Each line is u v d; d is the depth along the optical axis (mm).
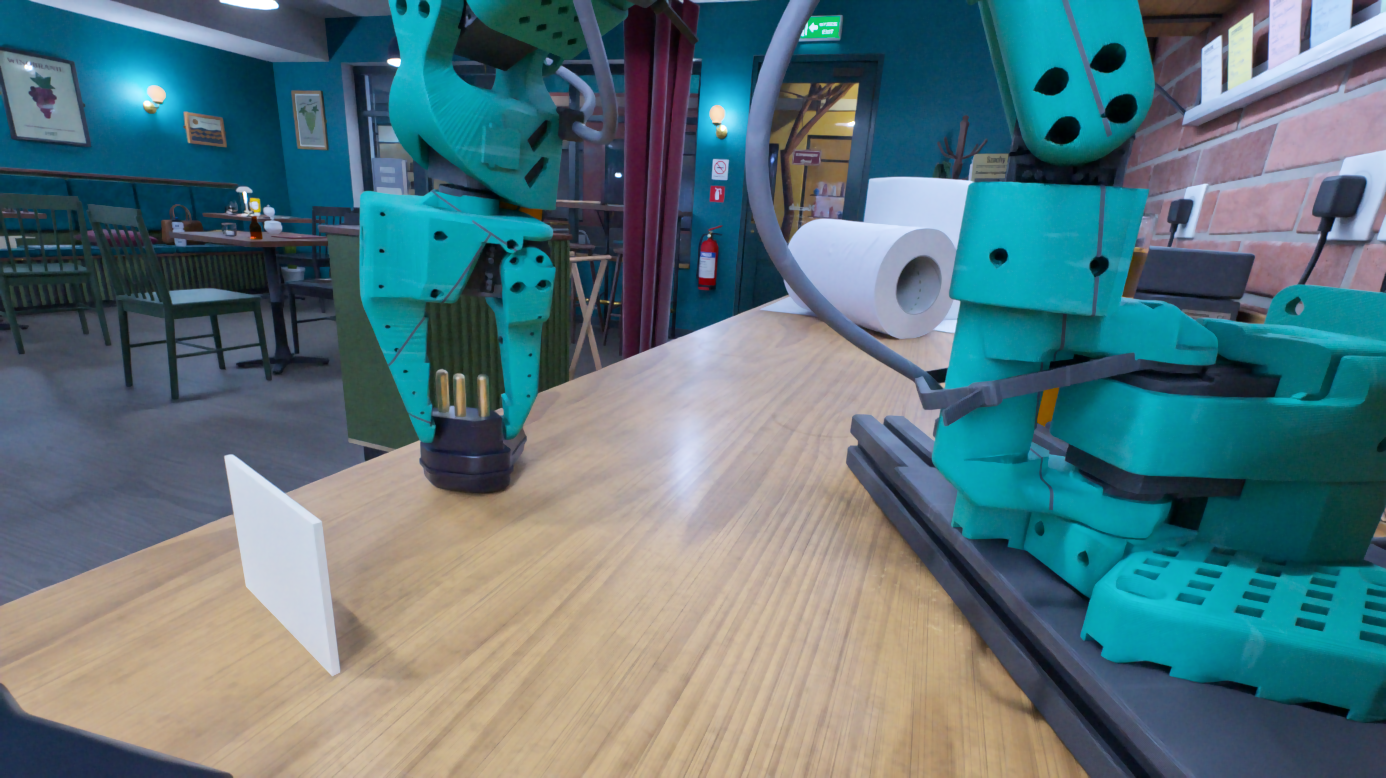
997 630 192
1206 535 166
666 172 3994
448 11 195
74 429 2543
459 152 212
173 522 1913
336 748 146
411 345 240
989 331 155
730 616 205
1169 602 136
